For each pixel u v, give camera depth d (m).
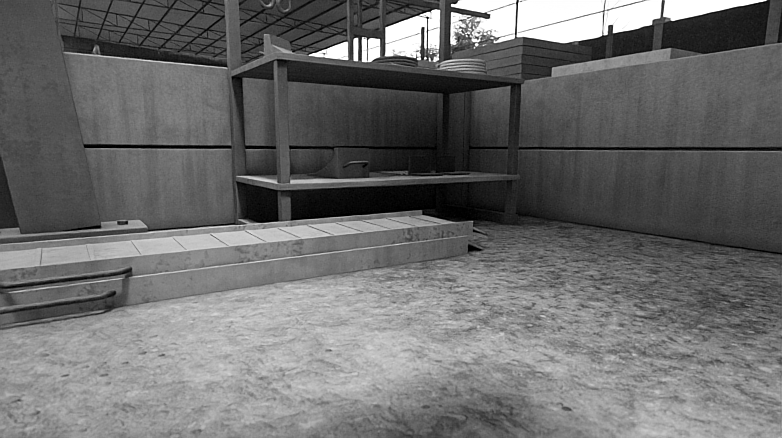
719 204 1.605
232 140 1.830
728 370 0.713
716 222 1.616
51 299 0.914
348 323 0.885
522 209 2.286
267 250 1.135
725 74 1.565
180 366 0.713
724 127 1.578
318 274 1.199
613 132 1.886
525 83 2.218
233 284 1.090
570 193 2.064
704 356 0.759
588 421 0.576
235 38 1.773
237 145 1.822
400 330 0.852
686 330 0.864
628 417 0.586
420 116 2.410
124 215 1.778
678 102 1.685
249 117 1.966
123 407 0.603
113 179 1.746
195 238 1.243
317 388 0.648
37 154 1.184
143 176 1.795
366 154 1.758
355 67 1.549
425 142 2.446
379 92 2.270
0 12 1.119
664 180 1.741
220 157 1.930
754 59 1.501
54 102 1.189
